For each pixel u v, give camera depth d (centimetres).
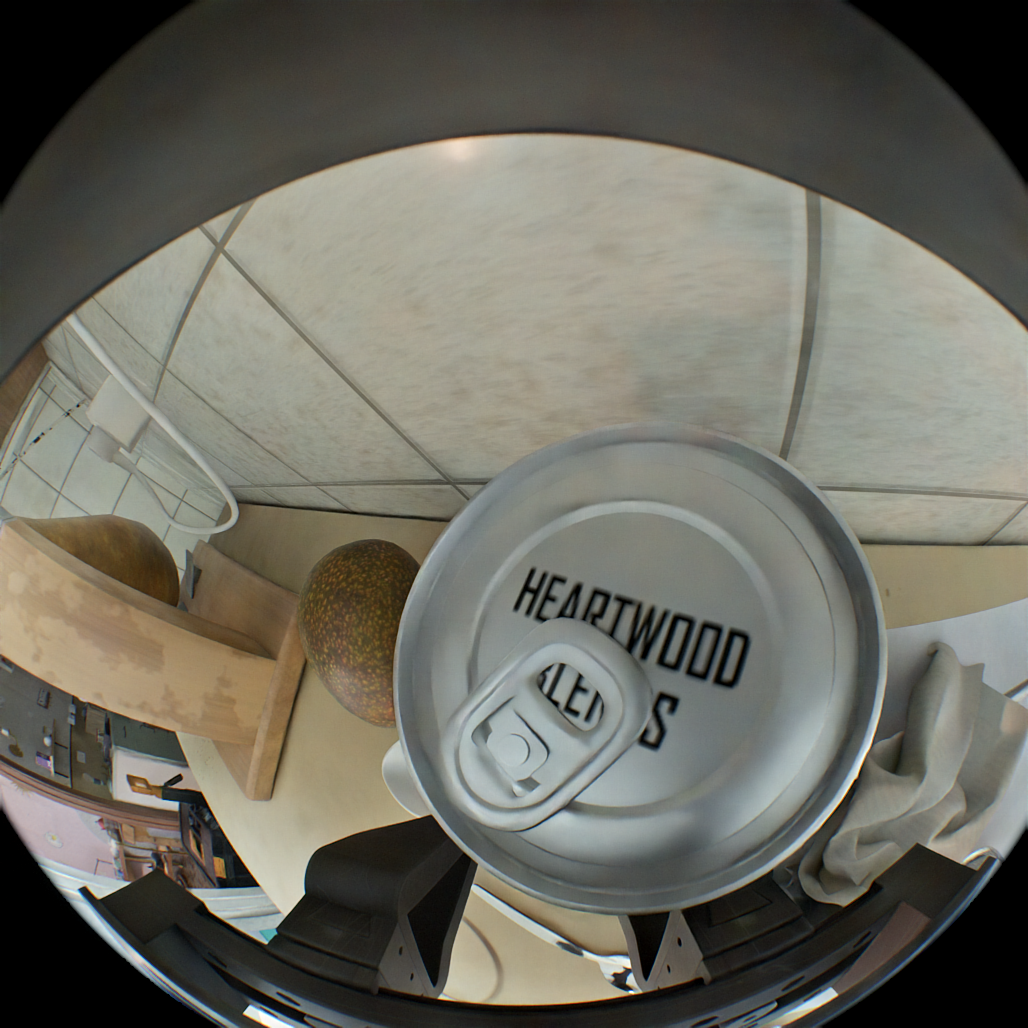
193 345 11.8
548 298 7.6
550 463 6.7
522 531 6.0
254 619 23.2
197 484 48.6
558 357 9.2
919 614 8.4
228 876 55.4
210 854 59.0
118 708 9.1
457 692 5.1
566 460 6.6
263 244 6.9
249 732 16.8
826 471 9.3
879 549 10.8
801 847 6.3
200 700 14.3
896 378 5.4
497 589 5.8
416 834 5.9
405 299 8.5
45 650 5.5
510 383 10.6
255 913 42.1
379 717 13.6
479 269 7.2
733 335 6.8
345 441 17.2
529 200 5.4
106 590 10.3
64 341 12.4
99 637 9.2
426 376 11.3
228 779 19.6
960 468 5.9
